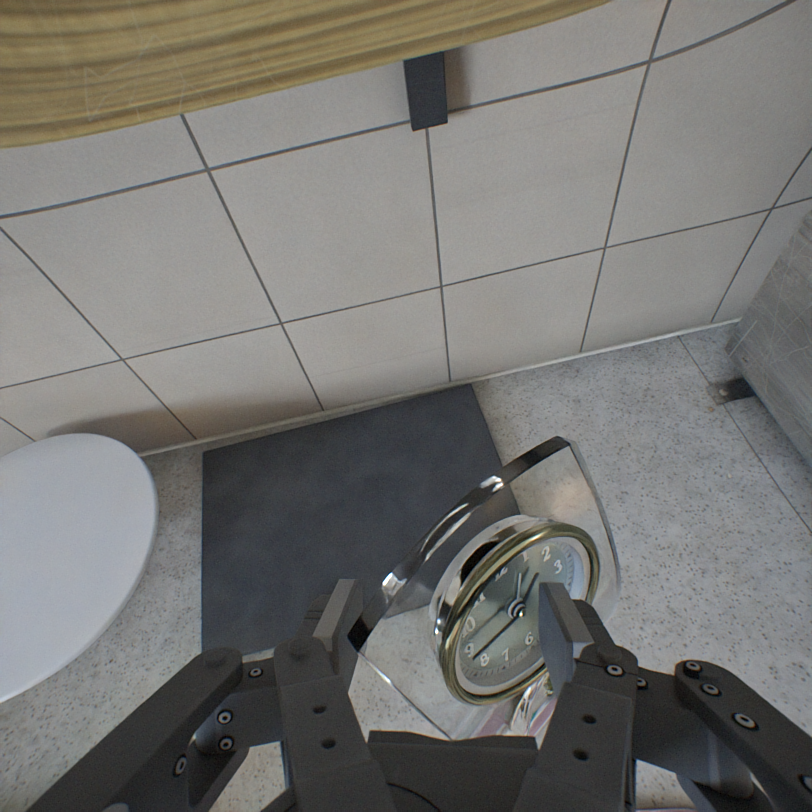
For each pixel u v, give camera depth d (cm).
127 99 10.2
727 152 40.5
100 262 39.0
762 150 41.1
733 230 47.3
